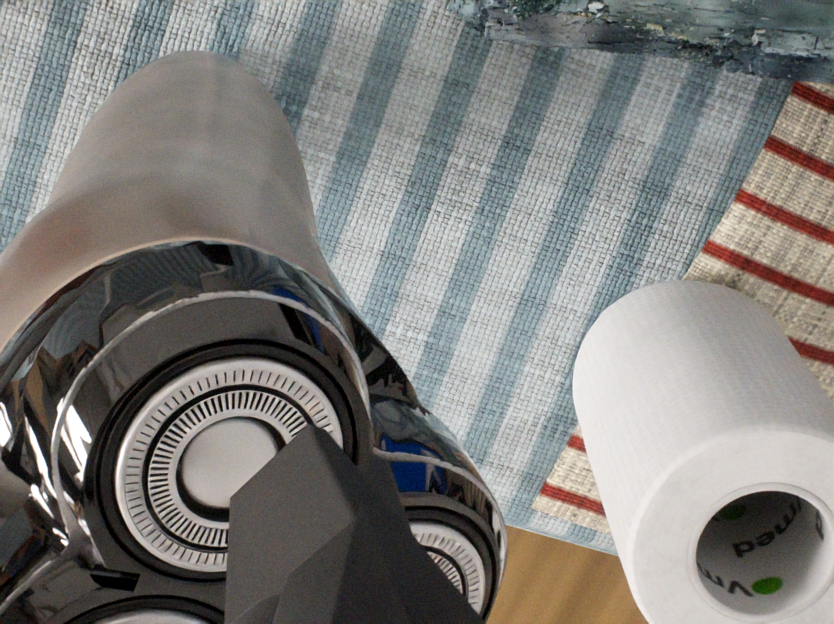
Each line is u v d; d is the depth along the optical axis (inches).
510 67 12.60
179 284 6.10
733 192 13.09
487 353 13.38
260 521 4.77
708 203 13.10
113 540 6.13
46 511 6.41
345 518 4.43
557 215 13.03
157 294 6.07
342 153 12.72
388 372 7.12
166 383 5.98
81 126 12.49
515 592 21.59
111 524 6.11
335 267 13.03
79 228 7.01
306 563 4.48
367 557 4.22
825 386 13.67
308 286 6.46
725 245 13.17
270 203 7.88
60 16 12.20
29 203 12.66
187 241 6.76
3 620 6.29
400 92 12.60
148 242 6.75
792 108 12.83
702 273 13.24
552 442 13.70
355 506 4.45
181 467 6.13
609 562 21.55
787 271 13.29
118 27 12.26
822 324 13.47
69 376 6.05
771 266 13.26
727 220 13.10
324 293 6.89
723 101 12.83
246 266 6.27
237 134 9.02
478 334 13.32
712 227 13.17
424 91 12.61
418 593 4.22
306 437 4.72
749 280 13.29
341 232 12.94
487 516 6.88
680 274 13.29
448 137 12.75
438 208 12.93
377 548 4.31
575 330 13.38
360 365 6.45
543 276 13.20
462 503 6.72
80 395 6.01
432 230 12.99
